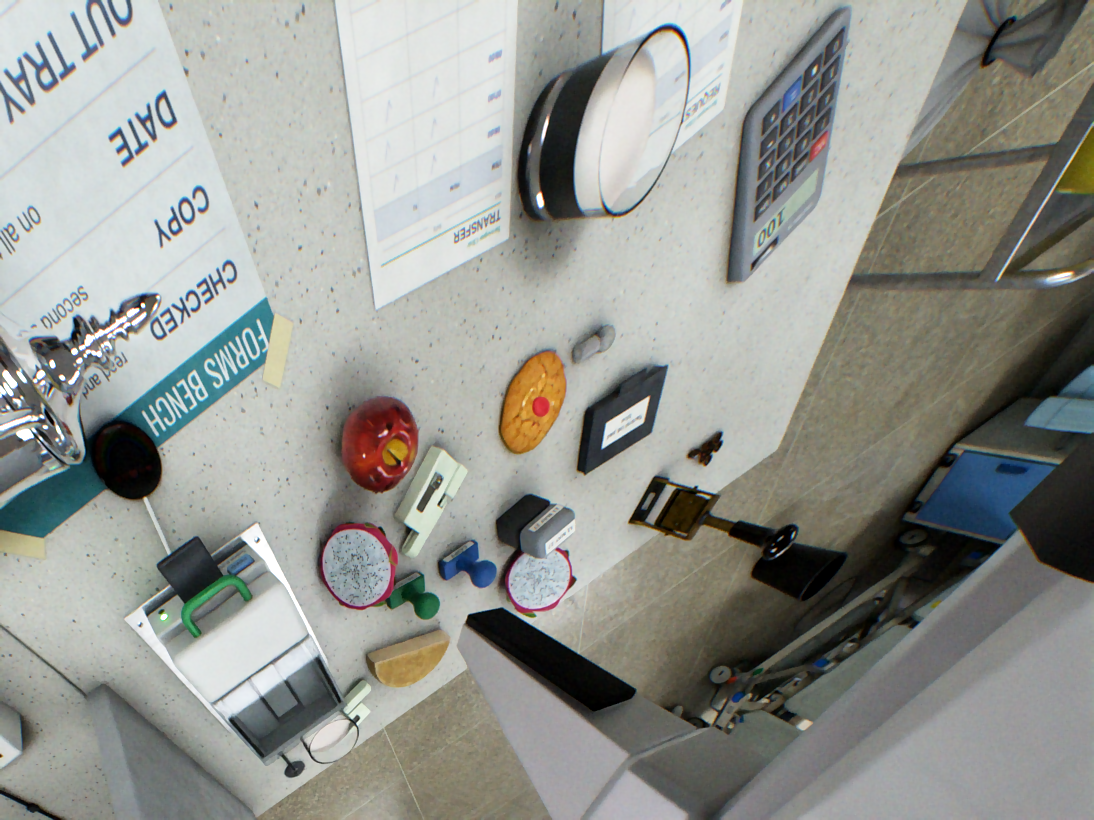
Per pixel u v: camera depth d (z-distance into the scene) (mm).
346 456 443
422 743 2229
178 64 280
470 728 2340
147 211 312
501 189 389
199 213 323
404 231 379
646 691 3052
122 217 309
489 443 543
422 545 572
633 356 553
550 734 75
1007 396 2600
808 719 2772
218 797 654
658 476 710
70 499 397
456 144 358
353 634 643
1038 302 2121
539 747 78
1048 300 2148
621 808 64
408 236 382
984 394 2465
